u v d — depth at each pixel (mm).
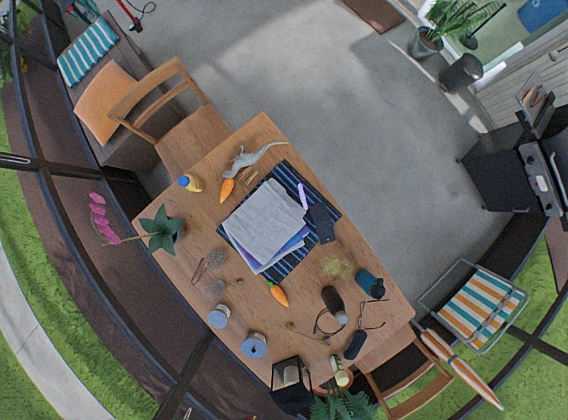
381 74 1737
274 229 941
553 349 607
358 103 1731
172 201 984
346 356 935
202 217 983
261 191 952
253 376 1242
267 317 974
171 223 838
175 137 1261
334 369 864
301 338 972
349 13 1750
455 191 1718
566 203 794
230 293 976
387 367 1512
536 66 982
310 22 1746
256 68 1736
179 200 984
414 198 1716
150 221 837
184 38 1743
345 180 1718
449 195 1717
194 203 984
